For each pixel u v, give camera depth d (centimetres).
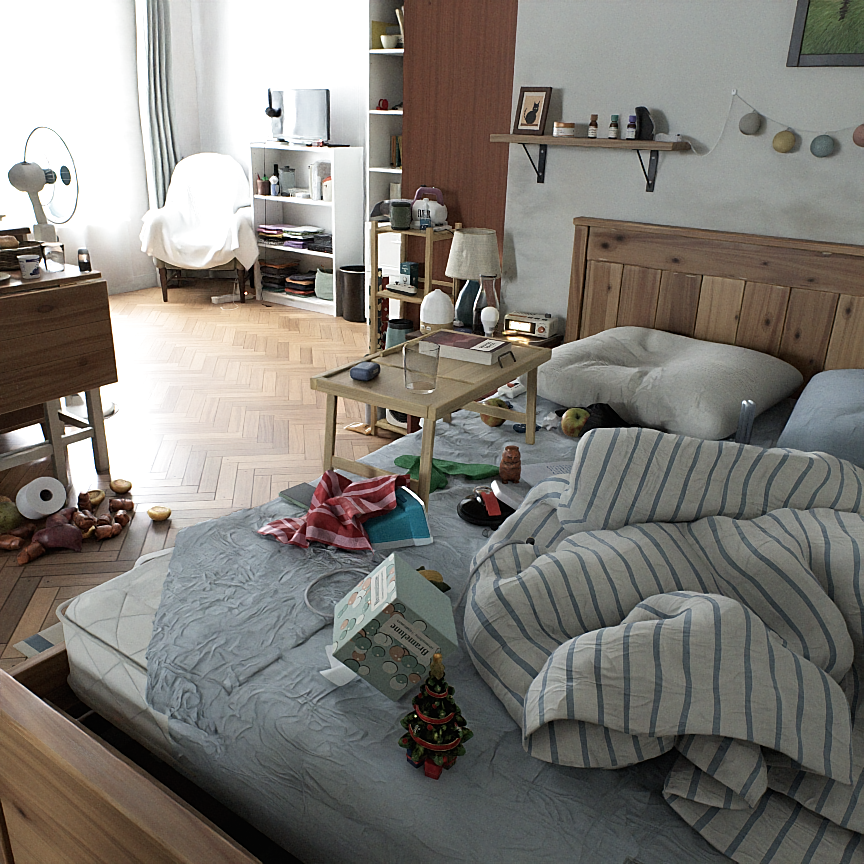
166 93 568.7
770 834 88.2
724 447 125.2
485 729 104.7
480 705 109.4
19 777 123.7
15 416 311.2
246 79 563.8
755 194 231.9
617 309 261.8
